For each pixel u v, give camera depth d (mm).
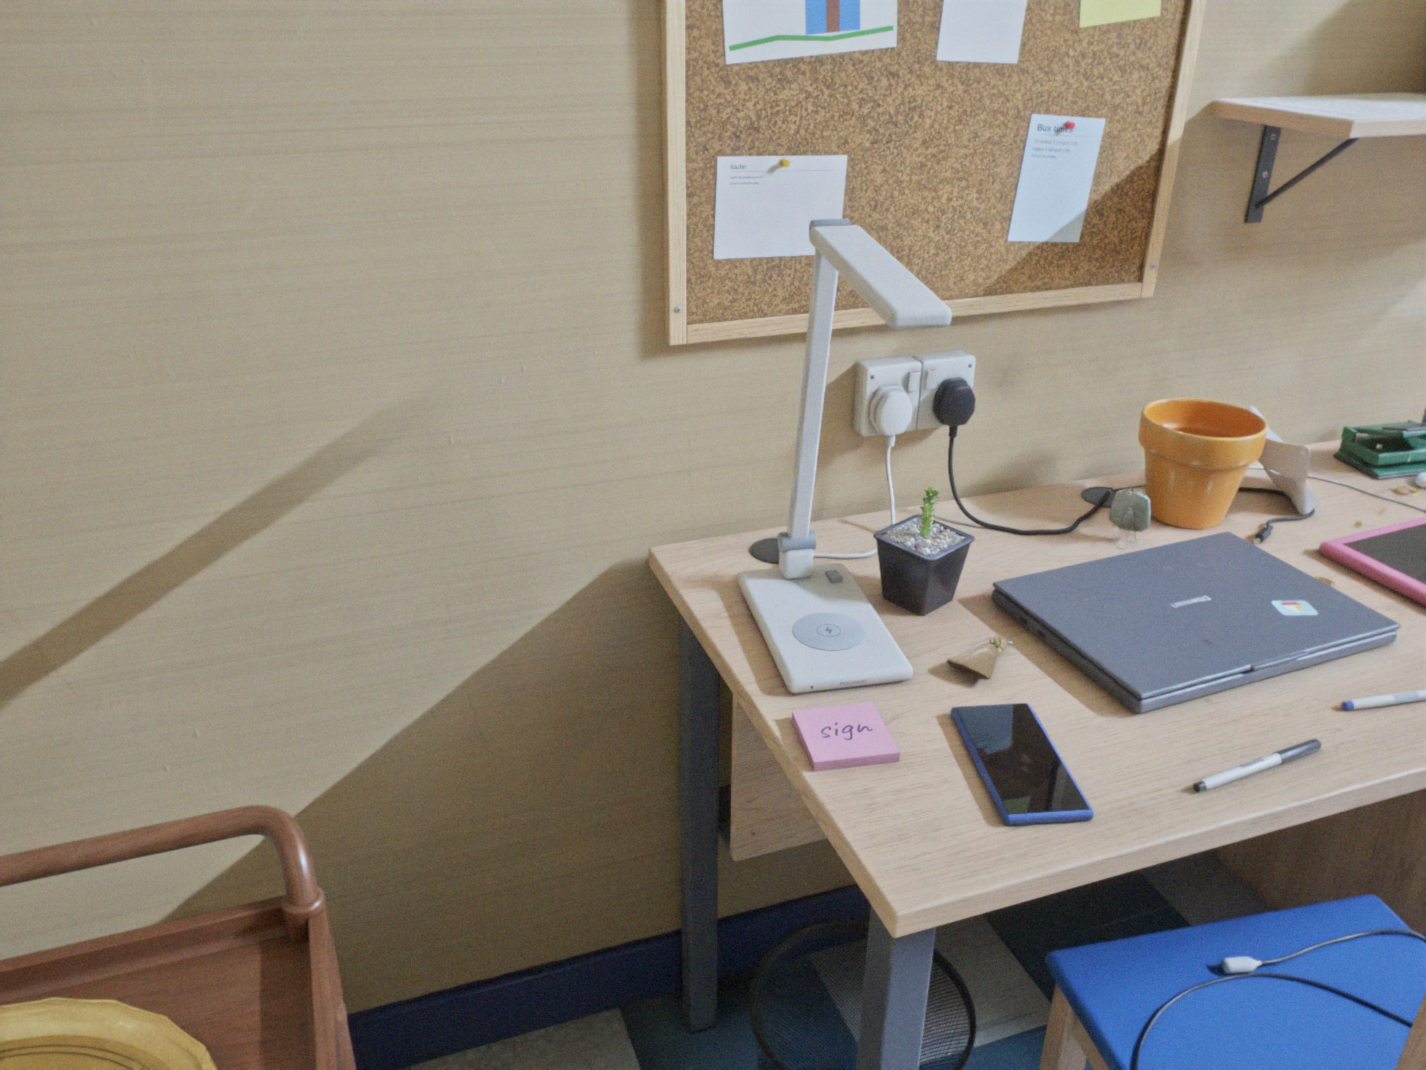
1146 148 1347
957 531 1209
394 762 1372
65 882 1292
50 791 1240
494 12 1062
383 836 1412
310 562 1229
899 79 1209
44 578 1142
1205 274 1471
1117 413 1520
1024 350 1426
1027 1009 1664
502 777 1434
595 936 1605
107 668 1203
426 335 1167
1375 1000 1125
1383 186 1509
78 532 1134
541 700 1405
